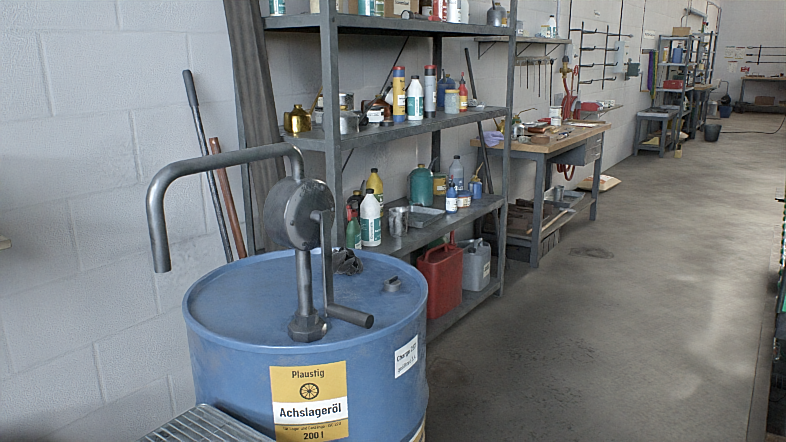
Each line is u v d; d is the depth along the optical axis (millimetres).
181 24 1926
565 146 3777
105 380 1903
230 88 2141
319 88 2544
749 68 13953
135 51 1807
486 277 3251
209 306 1277
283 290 1362
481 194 3177
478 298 3116
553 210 4464
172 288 2071
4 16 1484
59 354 1758
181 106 1980
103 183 1791
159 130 1925
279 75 2334
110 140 1787
